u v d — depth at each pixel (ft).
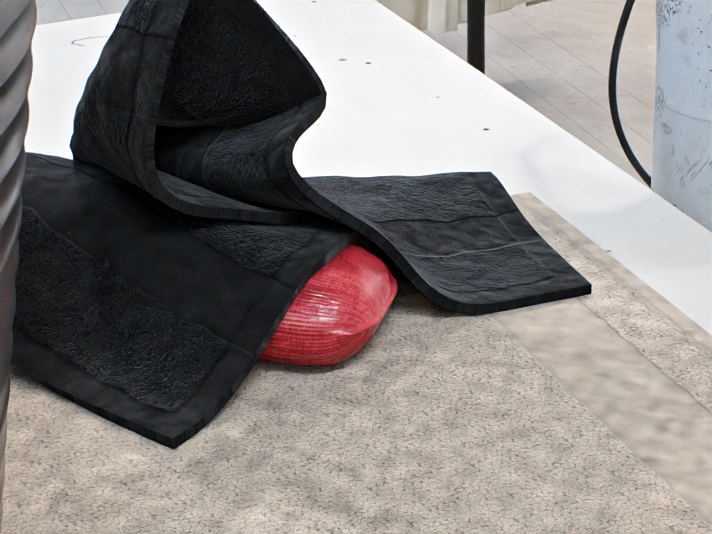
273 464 1.967
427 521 1.856
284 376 2.153
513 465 1.954
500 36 11.877
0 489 1.572
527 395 2.097
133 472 1.956
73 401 2.099
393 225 2.466
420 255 2.408
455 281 2.345
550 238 2.509
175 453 1.992
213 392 2.058
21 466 1.971
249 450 1.995
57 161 2.260
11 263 1.473
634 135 10.136
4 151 1.372
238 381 2.068
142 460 1.979
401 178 2.600
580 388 2.110
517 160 2.826
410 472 1.946
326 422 2.050
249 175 2.206
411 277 2.237
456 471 1.946
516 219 2.523
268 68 2.242
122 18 2.112
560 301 2.325
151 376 2.093
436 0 10.385
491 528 1.841
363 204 2.515
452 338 2.235
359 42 3.402
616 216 2.615
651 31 11.941
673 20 3.344
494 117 3.008
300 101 2.275
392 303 2.330
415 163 2.822
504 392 2.105
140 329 2.131
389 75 3.219
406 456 1.977
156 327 2.128
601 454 1.971
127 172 2.128
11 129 1.385
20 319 2.153
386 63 3.282
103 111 2.122
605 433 2.012
